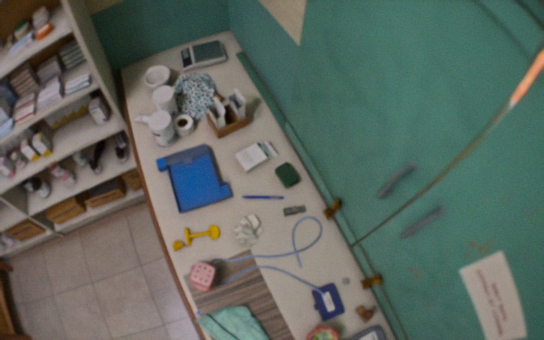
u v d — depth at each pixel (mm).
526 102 219
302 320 798
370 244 766
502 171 294
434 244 494
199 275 765
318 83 717
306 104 833
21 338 1173
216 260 876
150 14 1076
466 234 398
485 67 266
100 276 1639
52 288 1548
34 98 909
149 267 1696
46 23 720
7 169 1009
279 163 1030
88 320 1486
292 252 886
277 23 861
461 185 386
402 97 455
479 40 256
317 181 956
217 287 837
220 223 930
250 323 774
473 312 397
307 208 960
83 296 1560
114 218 1826
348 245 897
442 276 487
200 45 1249
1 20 612
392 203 602
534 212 242
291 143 1056
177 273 851
